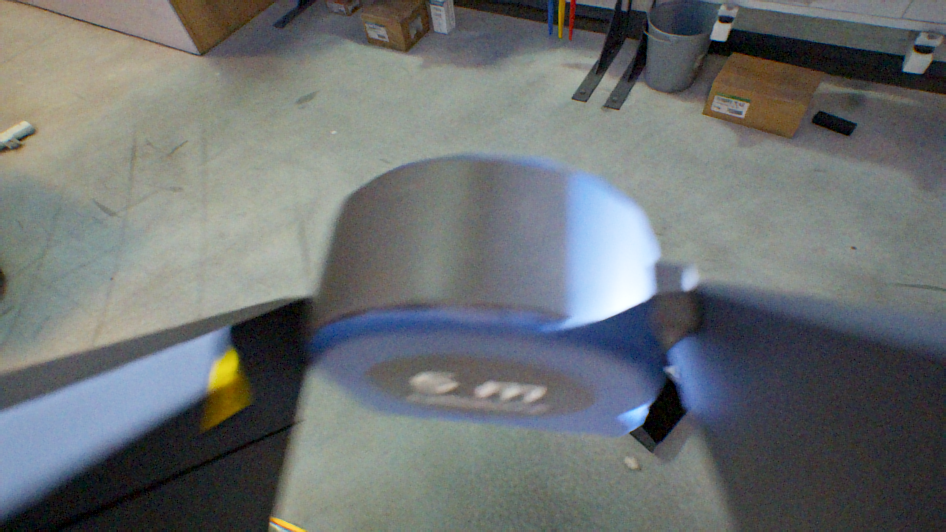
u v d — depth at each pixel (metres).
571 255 0.081
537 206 0.084
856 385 0.056
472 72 2.138
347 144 1.952
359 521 1.170
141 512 0.056
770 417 0.073
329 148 1.949
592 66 2.075
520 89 2.037
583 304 0.079
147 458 0.058
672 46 1.750
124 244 1.763
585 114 1.908
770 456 0.074
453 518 1.153
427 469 1.220
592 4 2.050
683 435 1.205
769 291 0.087
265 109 2.137
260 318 0.088
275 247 1.684
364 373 0.102
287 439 0.098
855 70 1.842
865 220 1.503
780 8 1.419
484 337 0.077
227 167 1.945
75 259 1.745
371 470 1.233
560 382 0.094
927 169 1.588
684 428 1.214
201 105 2.201
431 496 1.184
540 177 0.086
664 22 1.899
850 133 1.681
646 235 0.100
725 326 0.085
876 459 0.054
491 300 0.075
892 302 1.346
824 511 0.063
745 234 1.518
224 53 2.431
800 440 0.066
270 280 1.605
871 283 1.384
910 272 1.391
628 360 0.083
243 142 2.024
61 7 2.750
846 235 1.480
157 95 2.280
